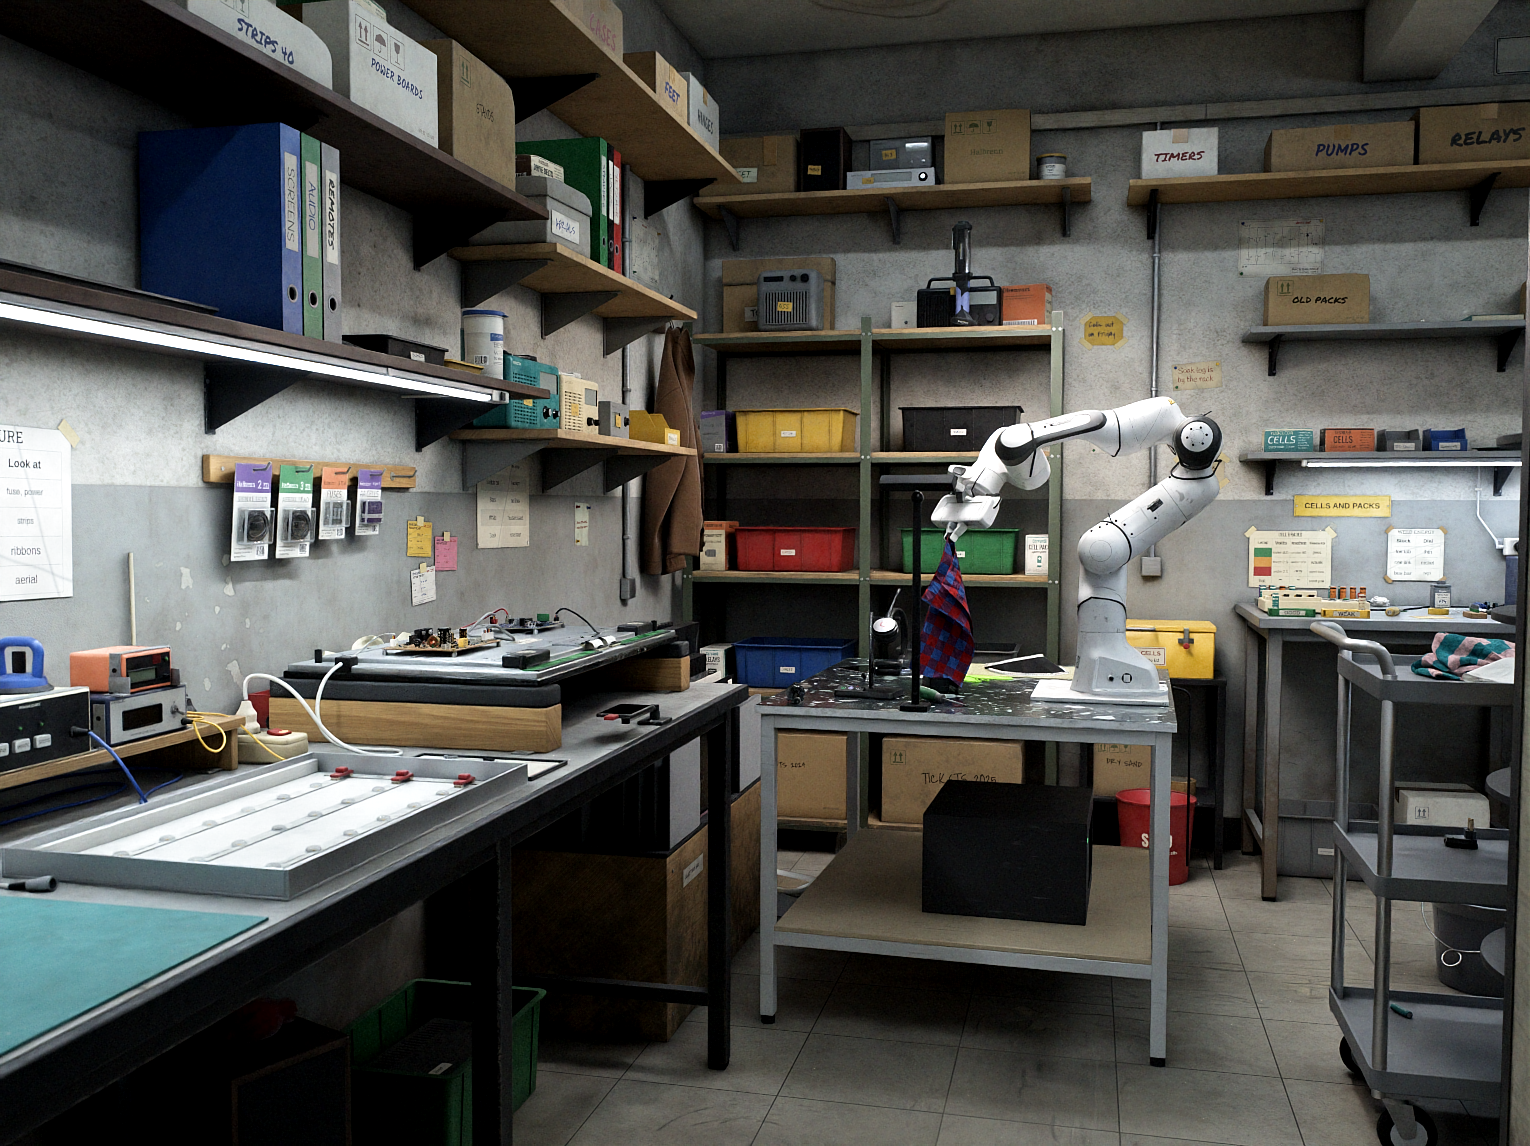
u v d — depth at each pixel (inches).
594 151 124.93
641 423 148.60
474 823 62.00
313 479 96.14
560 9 110.32
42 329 69.42
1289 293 168.34
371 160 93.64
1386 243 173.80
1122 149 180.76
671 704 99.38
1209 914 152.88
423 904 114.55
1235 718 181.06
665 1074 109.35
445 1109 90.61
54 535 72.81
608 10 128.02
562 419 128.23
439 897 117.39
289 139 76.90
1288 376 177.36
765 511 194.68
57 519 73.00
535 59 122.25
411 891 58.24
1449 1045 100.86
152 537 80.59
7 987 40.42
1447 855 102.65
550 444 128.42
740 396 194.69
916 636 115.53
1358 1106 103.91
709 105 158.35
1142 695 121.71
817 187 182.14
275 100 79.82
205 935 45.36
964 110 185.31
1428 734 175.59
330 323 81.35
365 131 86.38
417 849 57.25
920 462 172.03
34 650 61.60
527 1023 103.53
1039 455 124.65
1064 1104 104.09
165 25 67.39
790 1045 115.32
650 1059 112.30
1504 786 78.64
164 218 78.00
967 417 173.07
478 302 119.71
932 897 123.23
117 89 77.11
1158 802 109.99
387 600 107.85
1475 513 172.97
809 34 182.93
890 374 189.50
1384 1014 94.01
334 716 82.58
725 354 194.48
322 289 80.58
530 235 115.68
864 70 188.21
